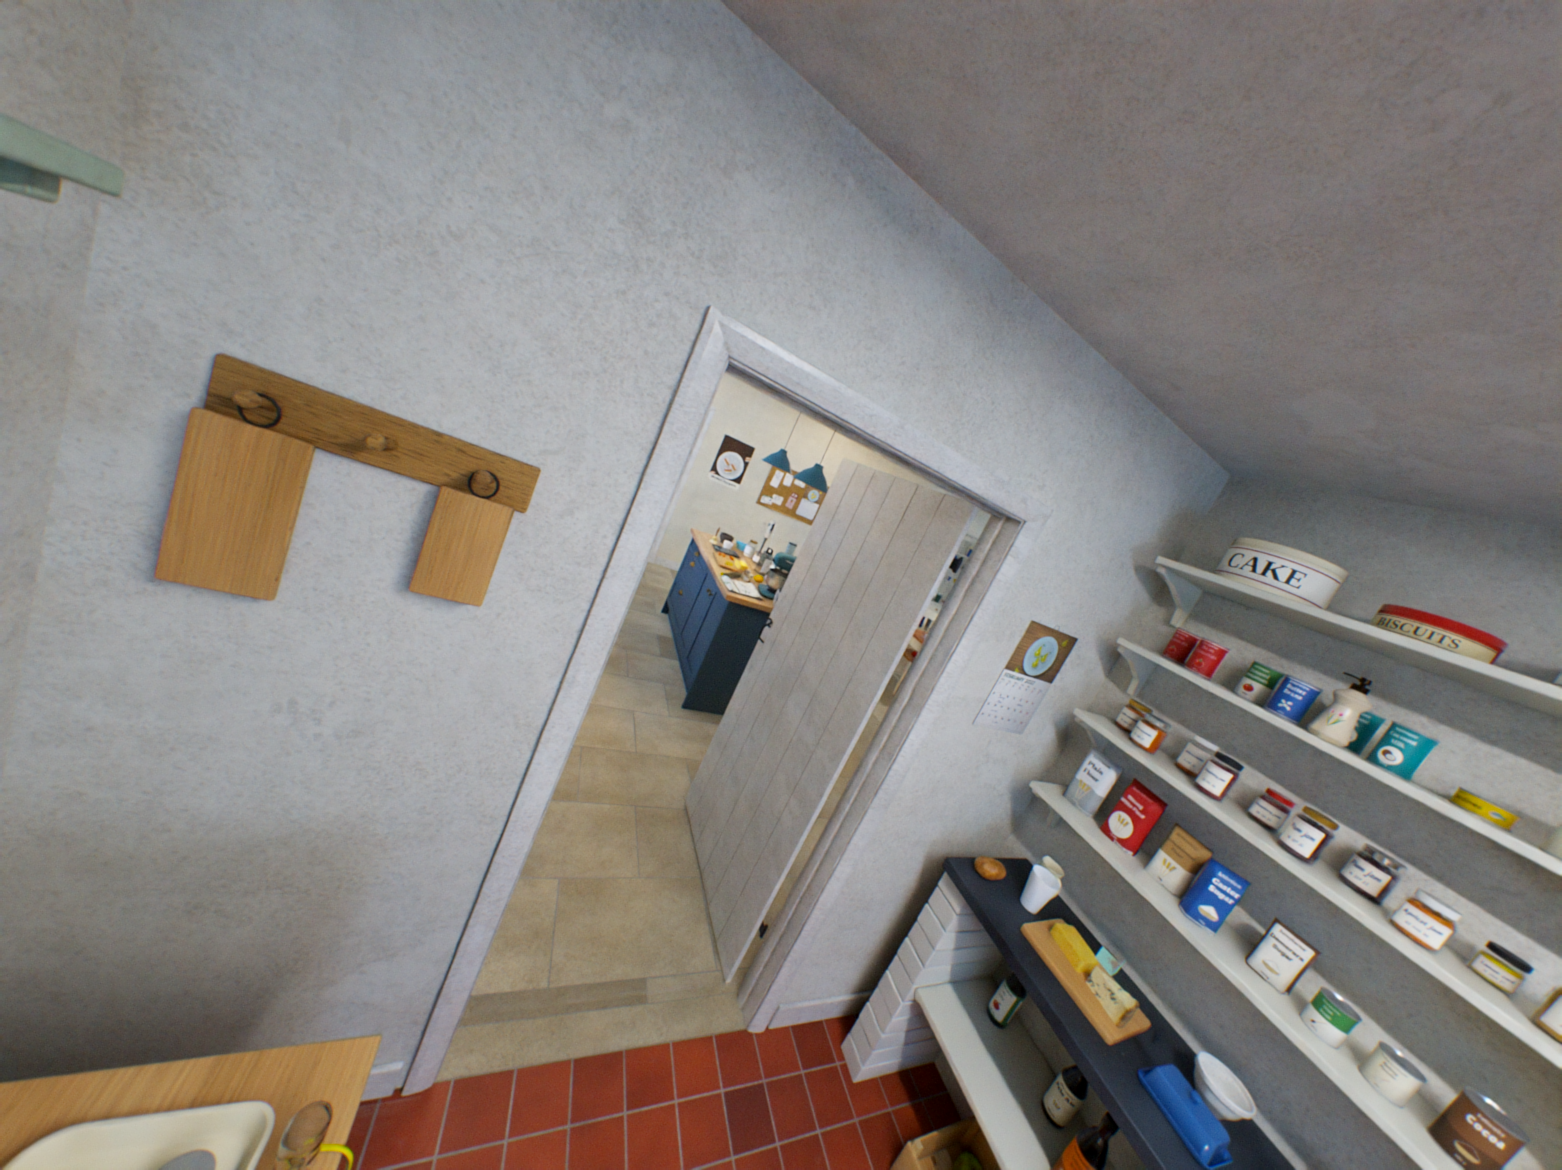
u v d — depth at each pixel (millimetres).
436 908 1113
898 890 1780
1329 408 1056
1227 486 1672
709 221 857
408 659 916
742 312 926
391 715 938
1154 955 1454
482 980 1520
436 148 702
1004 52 638
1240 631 1519
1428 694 1176
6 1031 878
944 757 1615
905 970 1675
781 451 4255
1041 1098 1473
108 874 854
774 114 839
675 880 2135
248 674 831
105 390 663
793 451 6261
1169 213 762
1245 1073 1235
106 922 878
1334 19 466
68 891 841
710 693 3436
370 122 670
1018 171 819
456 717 985
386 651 897
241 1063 610
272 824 925
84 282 624
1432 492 1192
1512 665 1091
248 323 692
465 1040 1379
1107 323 1130
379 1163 1127
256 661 829
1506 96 463
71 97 545
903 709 1548
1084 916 1636
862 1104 1660
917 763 1574
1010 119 730
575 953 1702
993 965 1800
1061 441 1335
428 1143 1184
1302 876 1090
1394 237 639
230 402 699
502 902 1158
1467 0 417
